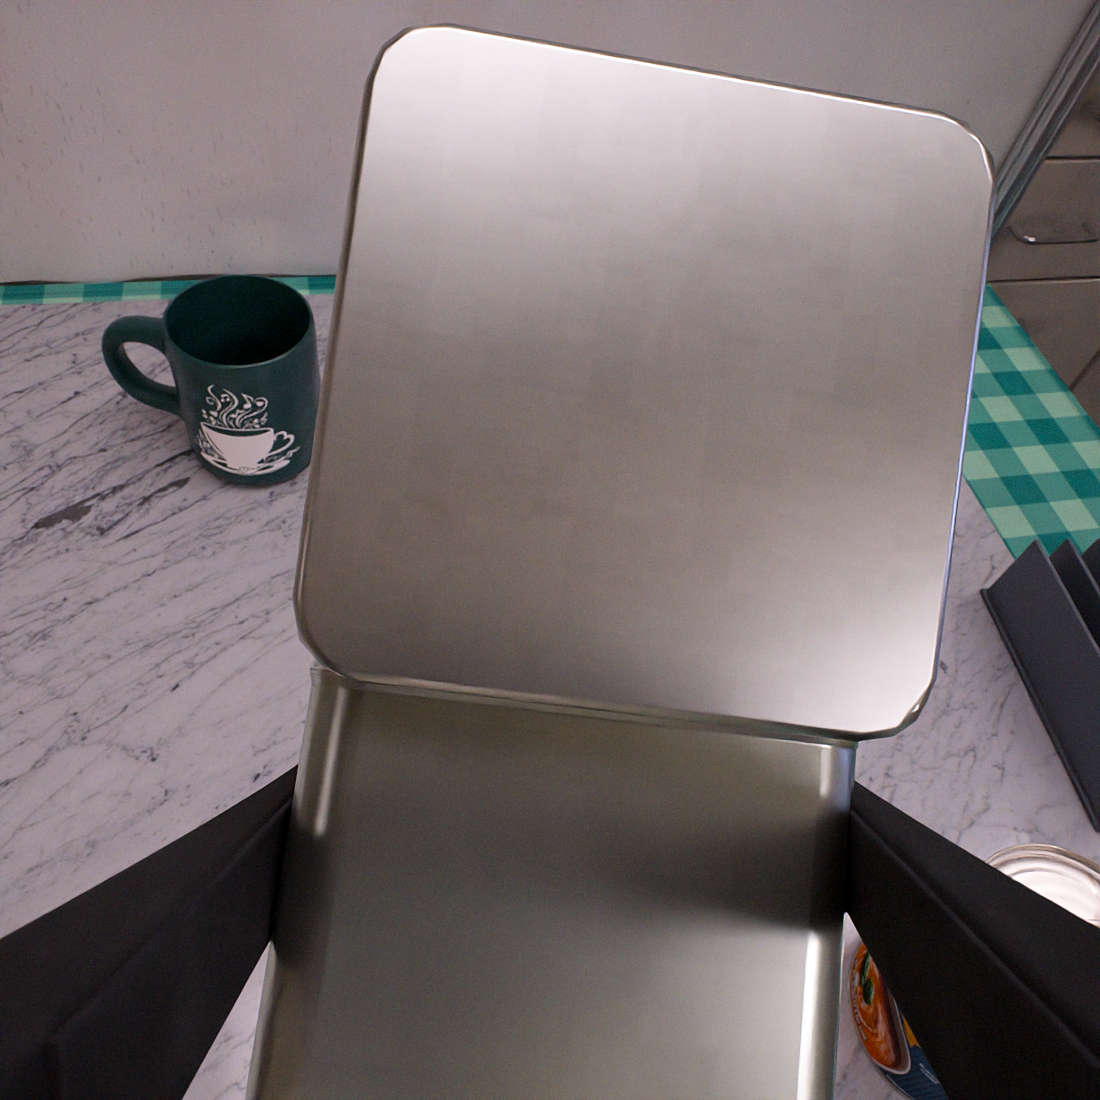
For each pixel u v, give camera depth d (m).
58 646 0.491
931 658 0.115
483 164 0.111
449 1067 0.115
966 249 0.116
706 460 0.113
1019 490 0.658
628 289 0.112
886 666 0.115
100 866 0.428
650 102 0.113
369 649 0.109
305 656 0.506
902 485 0.115
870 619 0.114
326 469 0.109
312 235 0.674
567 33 0.599
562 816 0.121
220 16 0.546
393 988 0.116
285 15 0.550
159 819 0.444
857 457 0.115
